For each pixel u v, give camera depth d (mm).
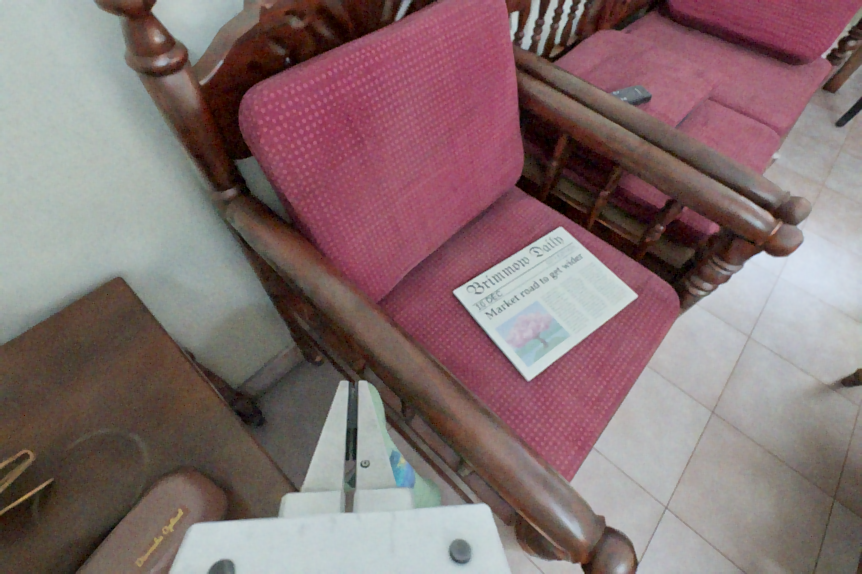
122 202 484
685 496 940
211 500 337
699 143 653
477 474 584
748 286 1281
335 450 151
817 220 1458
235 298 741
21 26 336
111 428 404
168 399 422
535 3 911
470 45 576
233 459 394
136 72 382
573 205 893
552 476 378
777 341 1177
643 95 859
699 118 982
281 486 383
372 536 106
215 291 692
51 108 382
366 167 524
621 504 924
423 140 578
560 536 358
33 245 440
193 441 401
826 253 1373
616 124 662
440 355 615
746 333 1187
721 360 1135
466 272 700
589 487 941
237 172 505
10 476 373
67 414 410
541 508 364
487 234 748
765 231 579
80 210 455
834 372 1132
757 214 581
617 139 649
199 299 675
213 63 417
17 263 439
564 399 585
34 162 397
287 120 439
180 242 580
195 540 100
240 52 425
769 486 960
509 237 746
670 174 620
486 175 704
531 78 711
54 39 356
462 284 685
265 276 669
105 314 472
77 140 413
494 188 736
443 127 596
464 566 101
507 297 665
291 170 461
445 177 632
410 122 552
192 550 98
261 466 392
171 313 647
